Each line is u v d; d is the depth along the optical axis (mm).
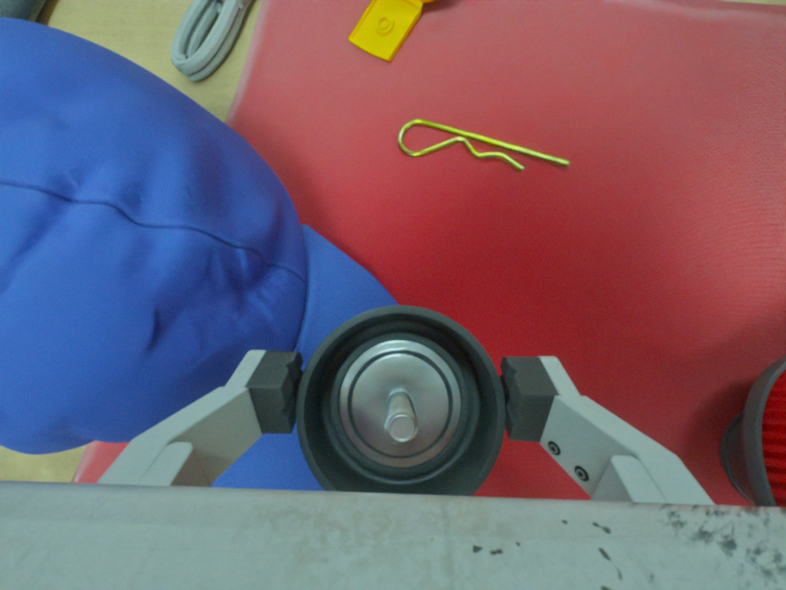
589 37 172
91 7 249
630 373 150
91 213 93
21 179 89
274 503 51
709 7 163
